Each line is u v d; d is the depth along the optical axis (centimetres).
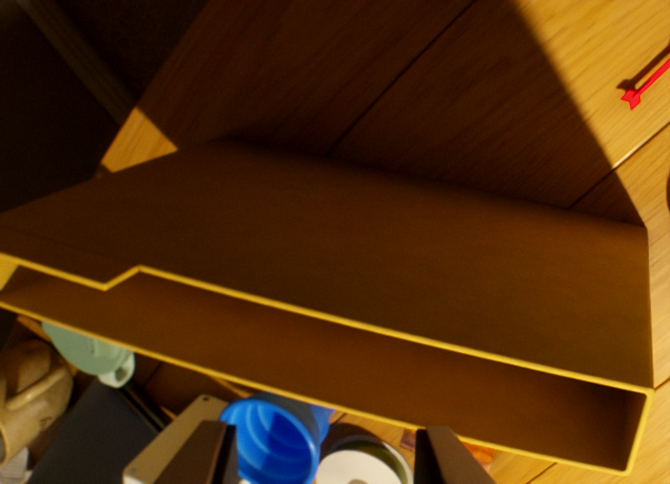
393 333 24.2
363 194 37.5
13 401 41.3
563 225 40.9
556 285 31.9
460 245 33.7
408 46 40.6
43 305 24.8
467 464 12.4
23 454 52.6
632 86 41.6
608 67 41.2
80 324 24.6
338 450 50.3
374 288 26.8
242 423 44.5
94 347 37.4
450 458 12.5
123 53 109.2
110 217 26.2
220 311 29.1
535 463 51.9
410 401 27.0
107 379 42.7
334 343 29.4
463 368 30.5
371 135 42.7
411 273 29.1
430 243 33.0
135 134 42.3
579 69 41.2
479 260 32.4
